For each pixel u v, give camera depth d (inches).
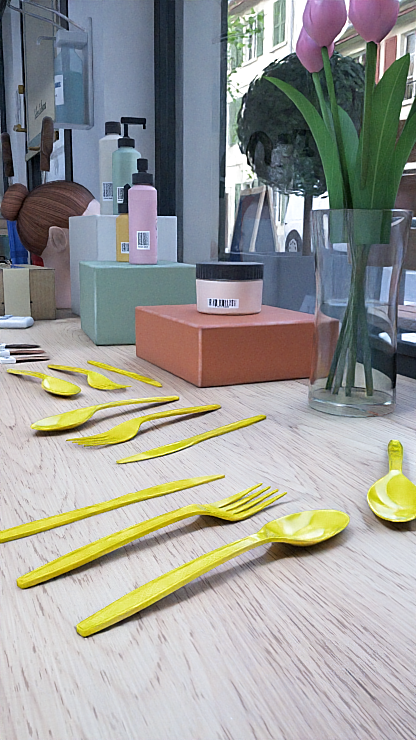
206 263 33.33
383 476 19.21
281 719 9.56
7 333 45.70
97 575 13.53
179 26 64.39
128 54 65.06
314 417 25.35
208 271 32.96
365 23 20.81
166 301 41.48
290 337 31.31
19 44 116.66
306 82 67.02
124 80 65.36
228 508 16.72
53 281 52.38
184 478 18.93
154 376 32.37
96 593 12.86
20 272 51.03
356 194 24.35
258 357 30.80
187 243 70.63
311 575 13.60
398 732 9.33
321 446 21.89
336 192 24.80
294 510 16.80
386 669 10.68
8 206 58.52
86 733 9.26
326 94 65.79
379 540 15.19
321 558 14.32
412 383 31.31
